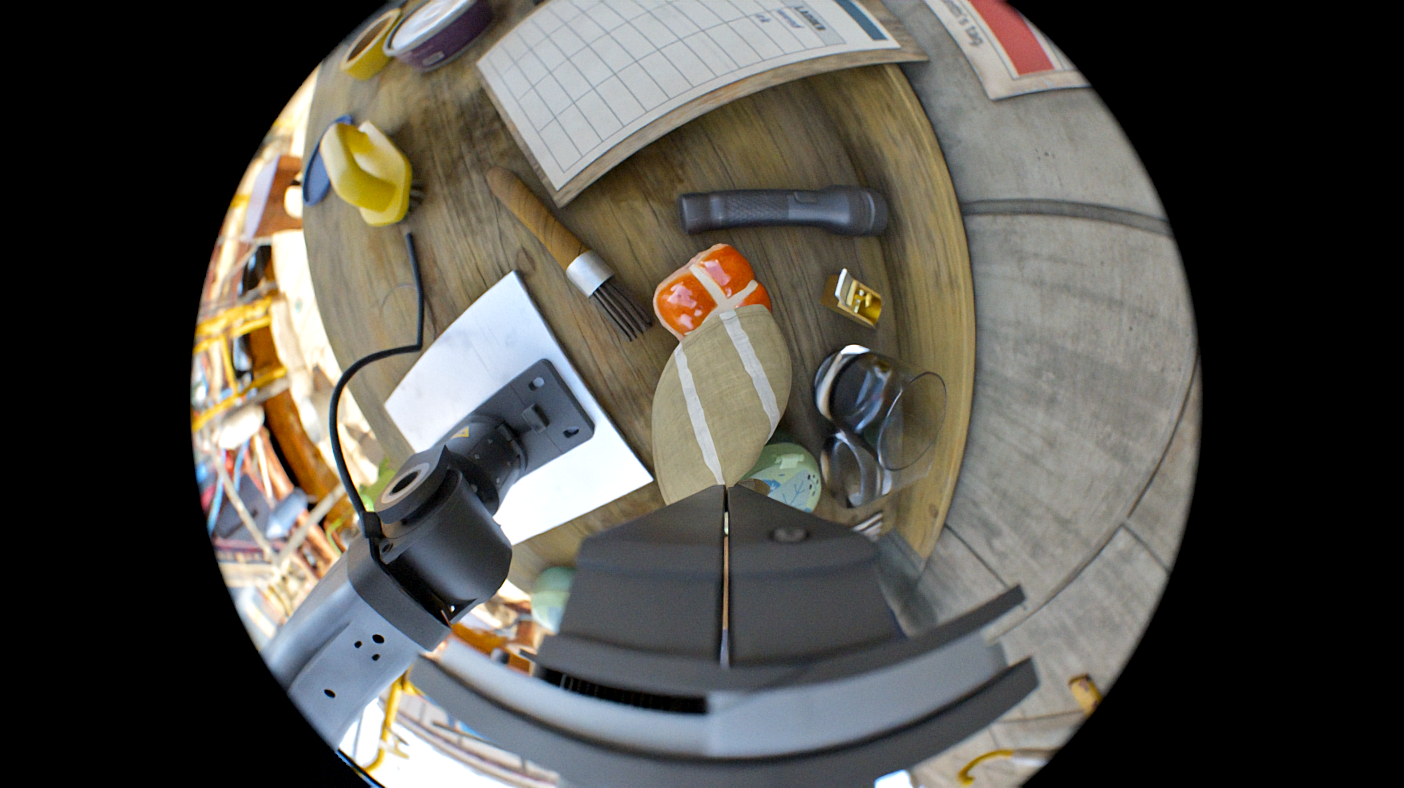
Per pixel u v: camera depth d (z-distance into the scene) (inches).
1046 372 4.46
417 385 6.92
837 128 6.19
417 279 5.74
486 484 6.08
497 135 4.78
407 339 6.54
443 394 7.29
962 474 10.29
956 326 6.57
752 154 6.57
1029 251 3.59
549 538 10.70
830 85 4.83
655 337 8.39
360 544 2.31
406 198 3.97
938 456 9.66
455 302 6.64
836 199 6.15
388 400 6.76
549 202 6.23
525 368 7.64
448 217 5.49
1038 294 3.91
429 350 6.65
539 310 7.28
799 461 8.16
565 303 7.50
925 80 2.79
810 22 2.29
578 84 3.97
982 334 6.99
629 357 8.47
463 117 3.98
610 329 8.05
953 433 8.35
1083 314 2.41
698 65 3.68
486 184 5.45
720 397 5.95
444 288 6.36
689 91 4.16
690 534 1.98
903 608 21.05
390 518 2.83
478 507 4.67
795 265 8.20
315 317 21.76
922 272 6.99
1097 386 2.36
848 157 6.82
